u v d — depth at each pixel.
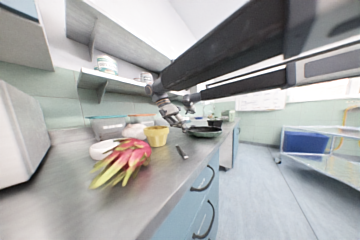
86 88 0.491
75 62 0.466
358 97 1.224
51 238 0.095
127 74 0.668
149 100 0.827
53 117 0.420
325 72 0.226
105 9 0.552
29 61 0.335
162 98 0.338
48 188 0.161
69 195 0.146
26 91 0.366
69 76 0.452
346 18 0.078
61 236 0.096
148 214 0.114
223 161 1.165
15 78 0.348
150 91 0.332
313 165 0.958
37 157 0.225
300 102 1.545
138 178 0.178
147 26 0.779
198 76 0.193
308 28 0.084
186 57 0.186
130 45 0.504
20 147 0.167
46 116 0.405
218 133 0.420
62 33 0.430
